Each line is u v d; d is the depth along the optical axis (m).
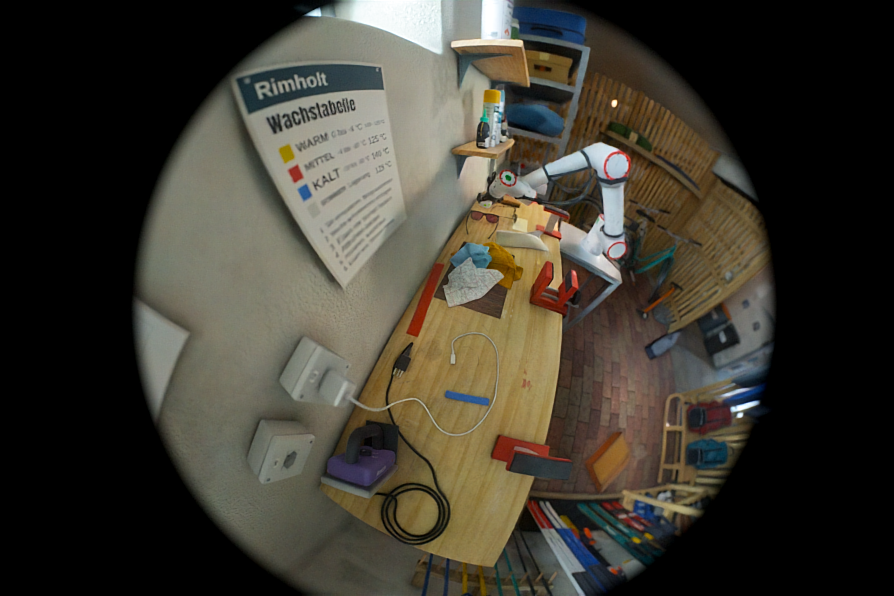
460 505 0.250
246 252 0.101
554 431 0.986
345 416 0.344
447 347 0.464
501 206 0.817
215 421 0.065
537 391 0.395
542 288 0.457
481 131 0.374
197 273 0.054
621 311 1.529
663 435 0.735
